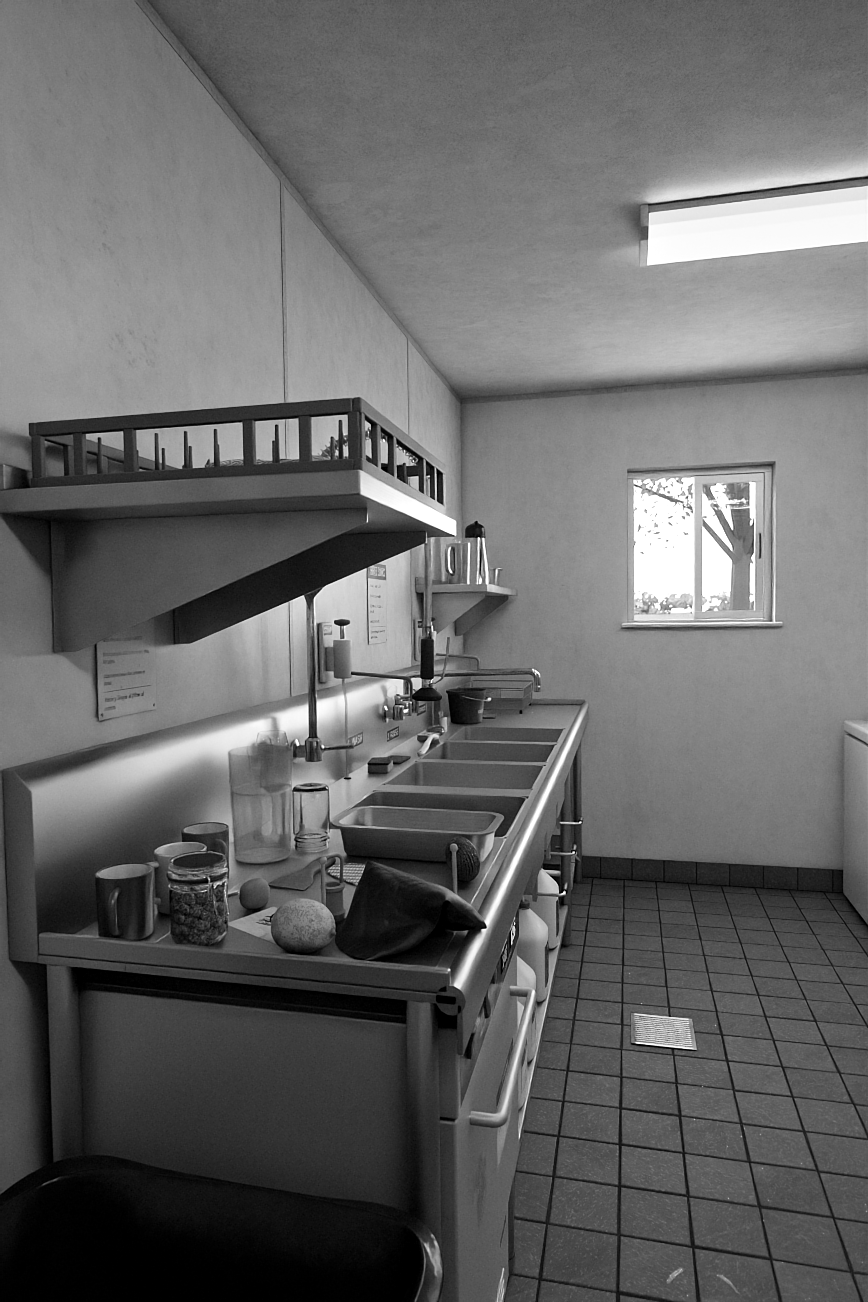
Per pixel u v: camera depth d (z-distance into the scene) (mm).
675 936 3462
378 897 1177
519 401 4219
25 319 1191
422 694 1905
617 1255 1753
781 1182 1967
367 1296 967
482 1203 1245
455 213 2306
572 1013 2810
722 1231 1814
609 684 4178
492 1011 1312
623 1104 2286
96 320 1350
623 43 1625
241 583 1552
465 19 1554
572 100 1804
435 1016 1021
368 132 1914
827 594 3920
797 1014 2782
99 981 1202
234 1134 1131
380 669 2891
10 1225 1011
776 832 4023
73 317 1294
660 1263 1727
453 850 1268
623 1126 2190
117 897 1148
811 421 3901
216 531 1188
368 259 2597
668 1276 1693
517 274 2727
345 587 2536
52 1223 1067
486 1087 1282
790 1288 1659
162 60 1544
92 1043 1178
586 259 2618
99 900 1177
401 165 2056
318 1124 1100
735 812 4063
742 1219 1849
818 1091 2336
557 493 4195
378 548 1486
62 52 1271
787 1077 2410
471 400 4274
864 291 2912
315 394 2296
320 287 2336
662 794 4141
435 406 3728
